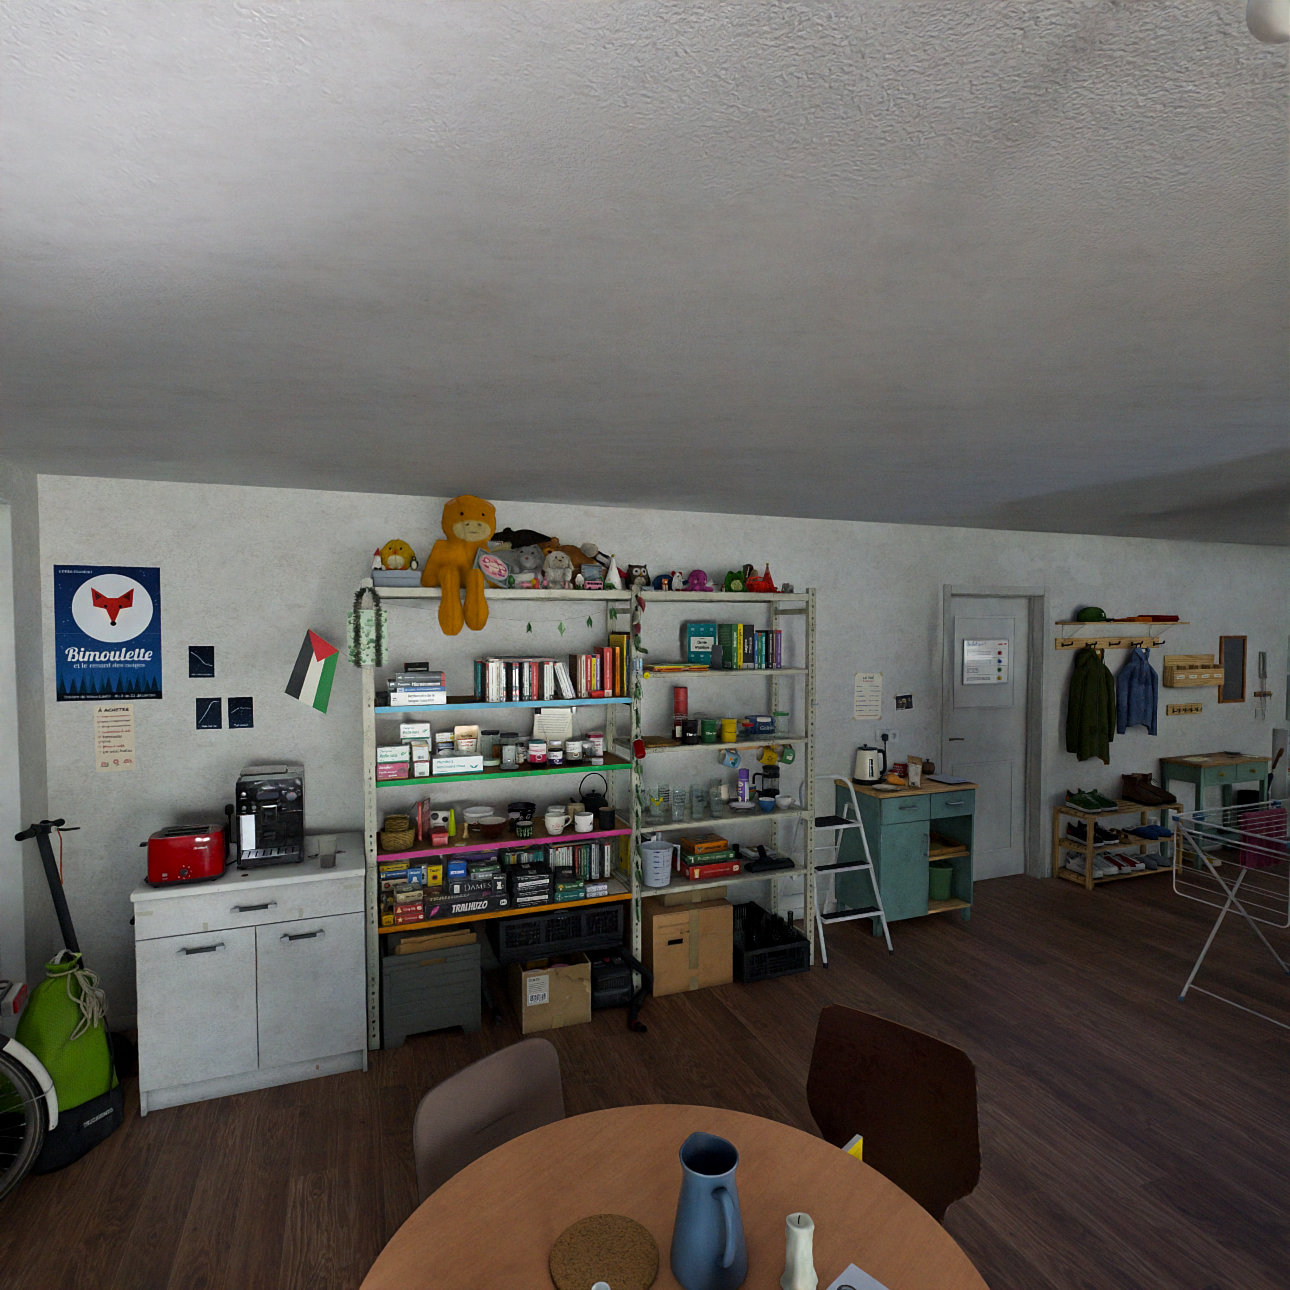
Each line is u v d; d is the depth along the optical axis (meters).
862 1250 1.327
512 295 1.493
